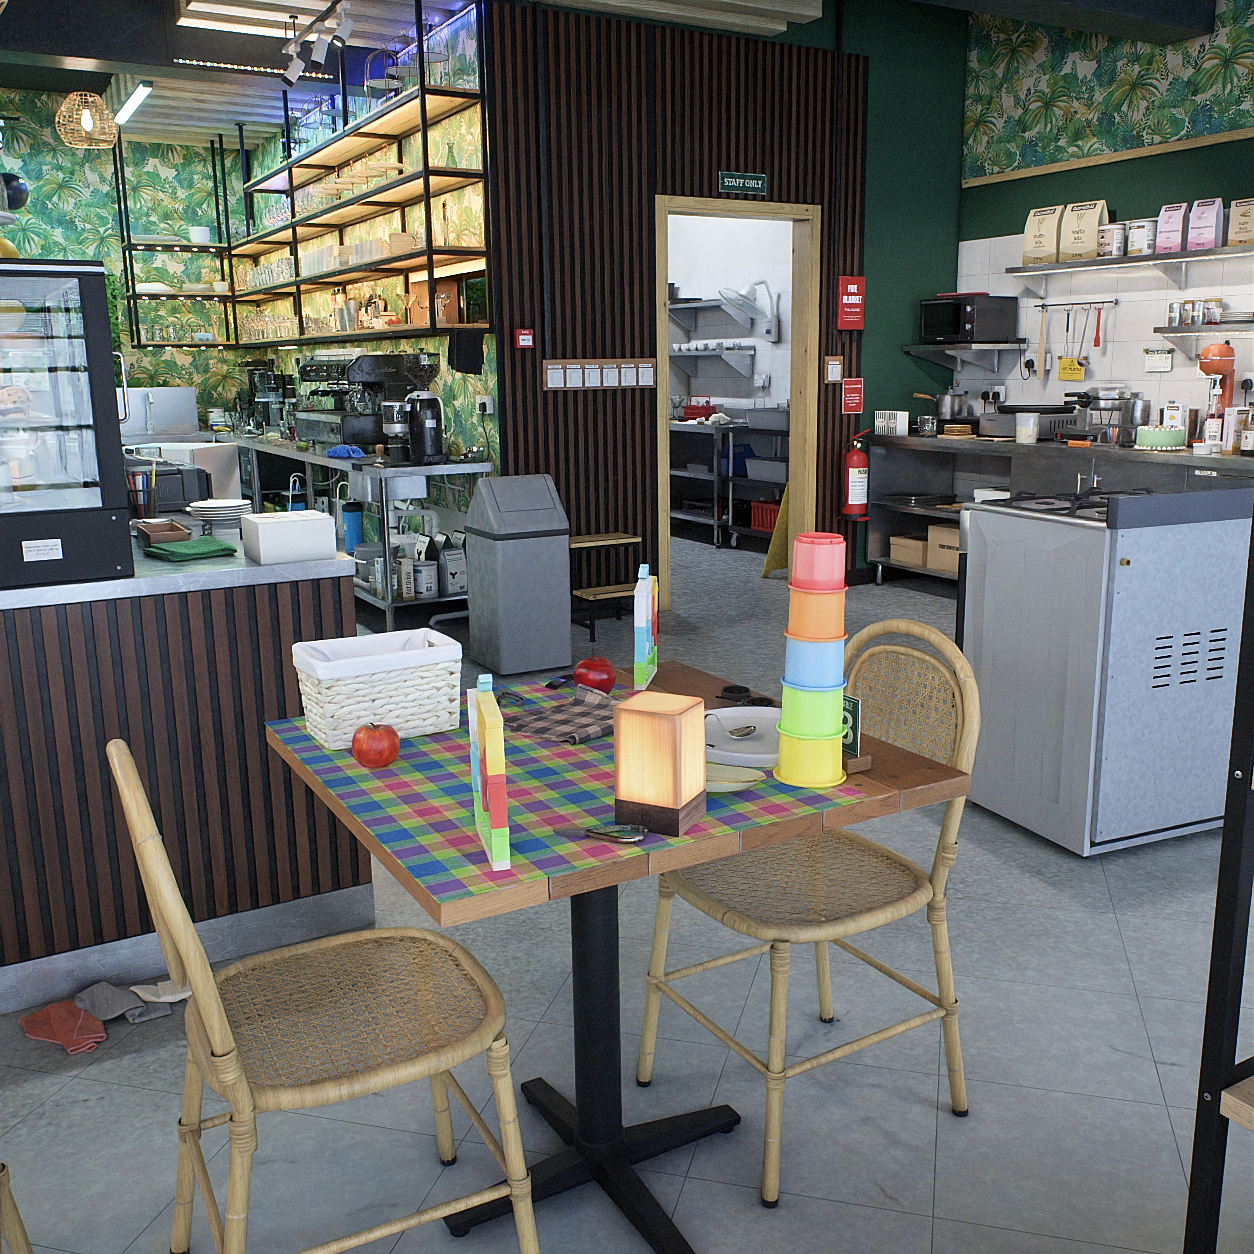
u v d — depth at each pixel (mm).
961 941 2813
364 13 5777
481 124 5633
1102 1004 2532
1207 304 5643
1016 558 3348
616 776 1519
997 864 3238
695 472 8967
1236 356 5759
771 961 1904
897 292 7025
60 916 2571
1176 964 2694
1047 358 6676
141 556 2813
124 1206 1960
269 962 1828
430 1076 1997
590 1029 1922
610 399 6192
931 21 6809
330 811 2843
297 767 1841
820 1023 2474
